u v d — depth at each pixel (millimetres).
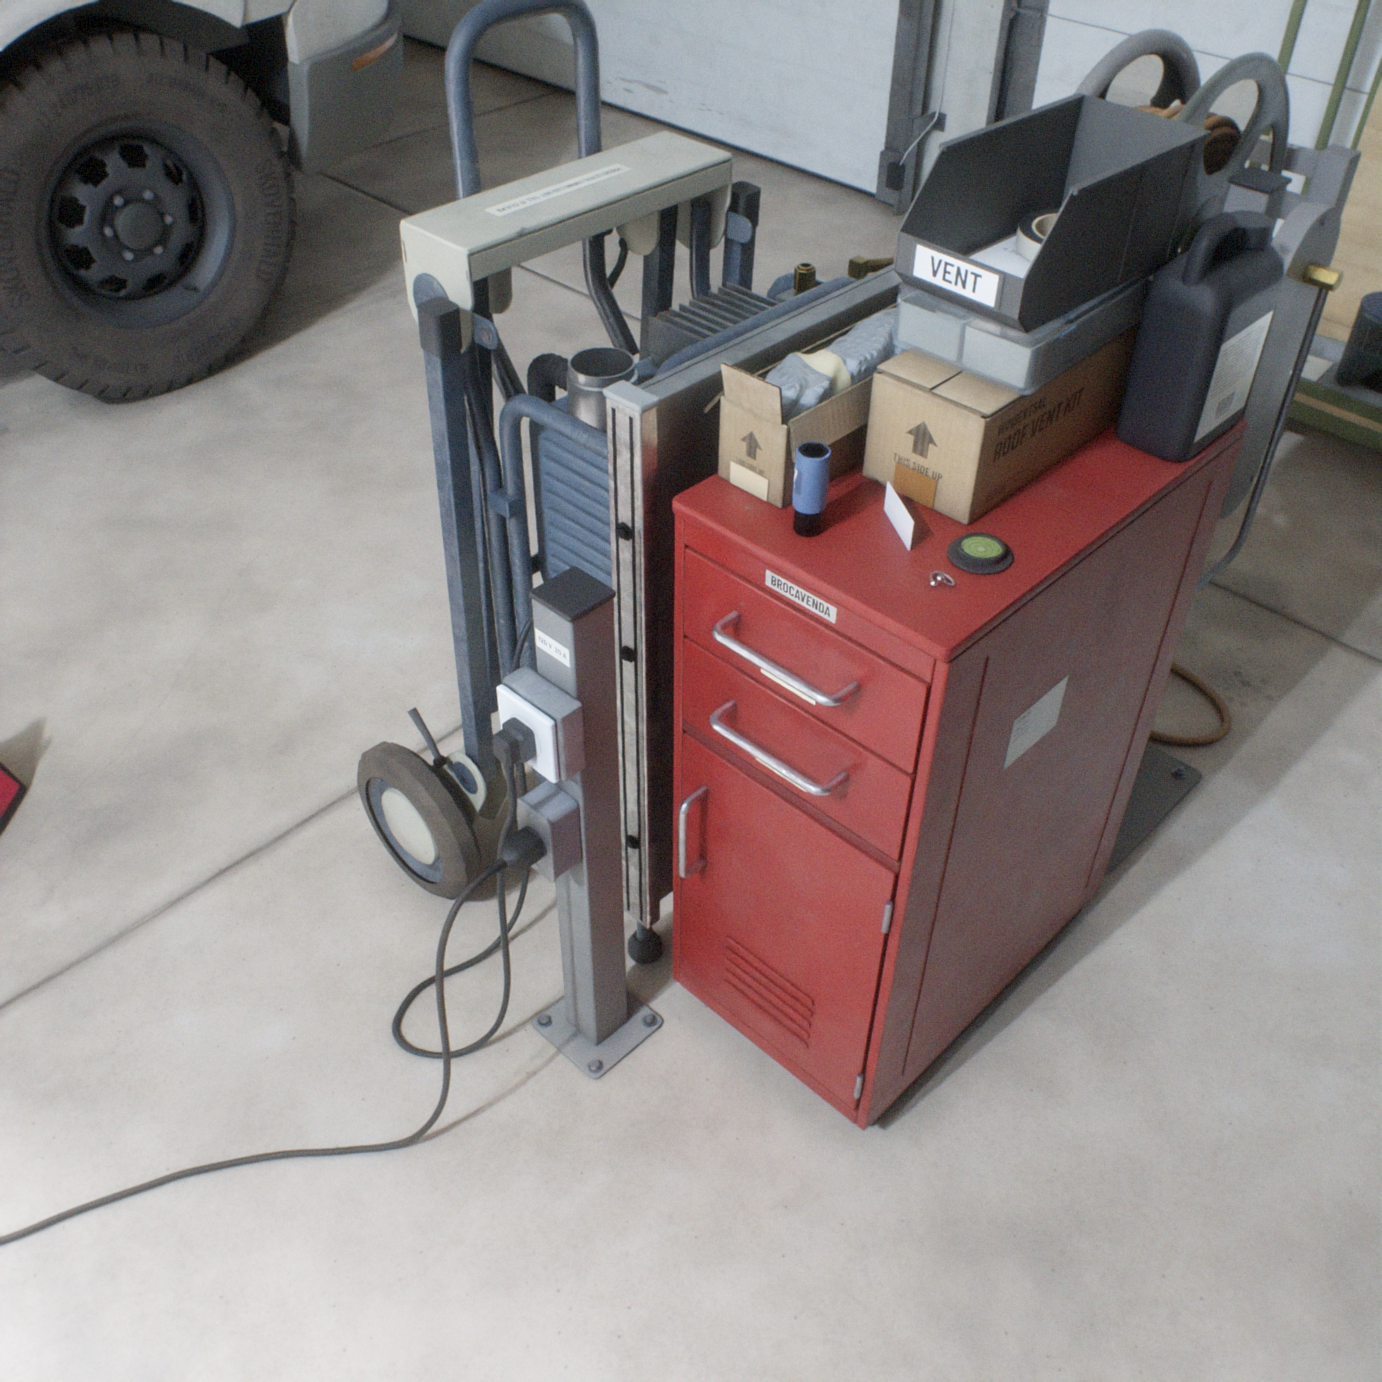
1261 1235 1602
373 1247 1579
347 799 2130
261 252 3073
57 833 2066
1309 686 2366
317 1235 1589
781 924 1547
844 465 1340
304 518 2720
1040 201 1366
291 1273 1554
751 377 1229
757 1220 1611
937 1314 1528
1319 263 1583
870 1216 1617
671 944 1922
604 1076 1758
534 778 2170
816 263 3679
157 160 2846
